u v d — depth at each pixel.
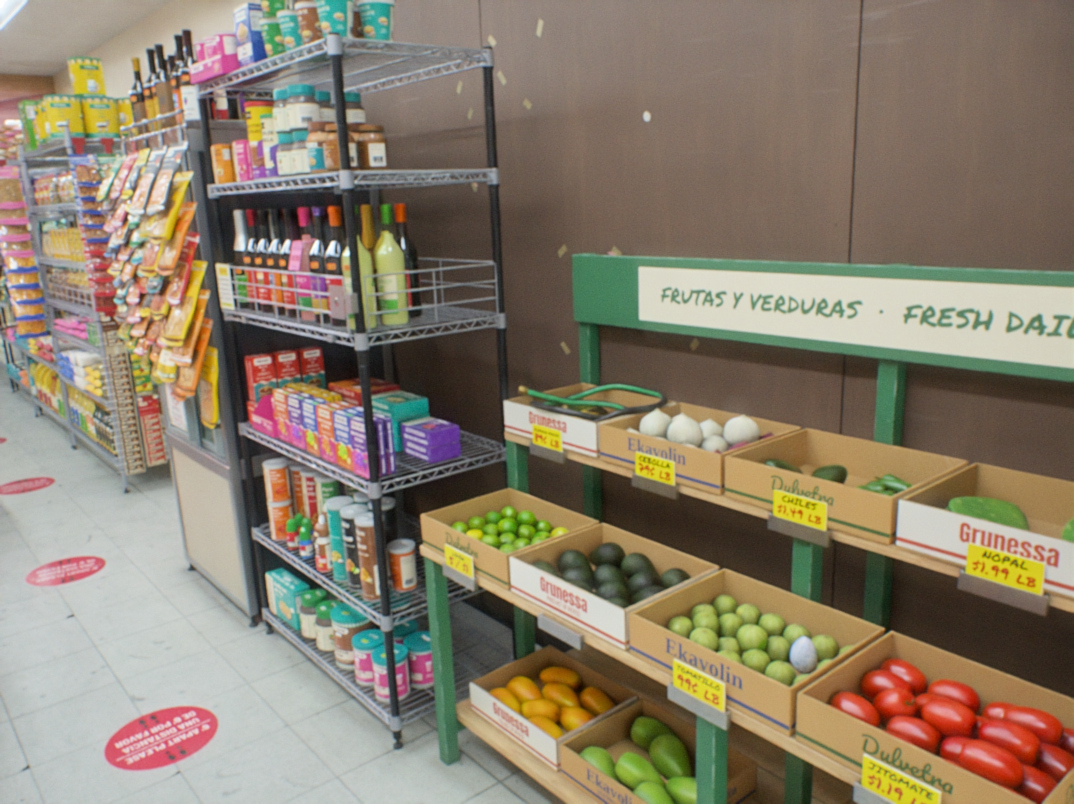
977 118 1.511
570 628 1.717
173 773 2.283
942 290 1.552
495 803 2.120
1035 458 1.542
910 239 1.644
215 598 3.303
